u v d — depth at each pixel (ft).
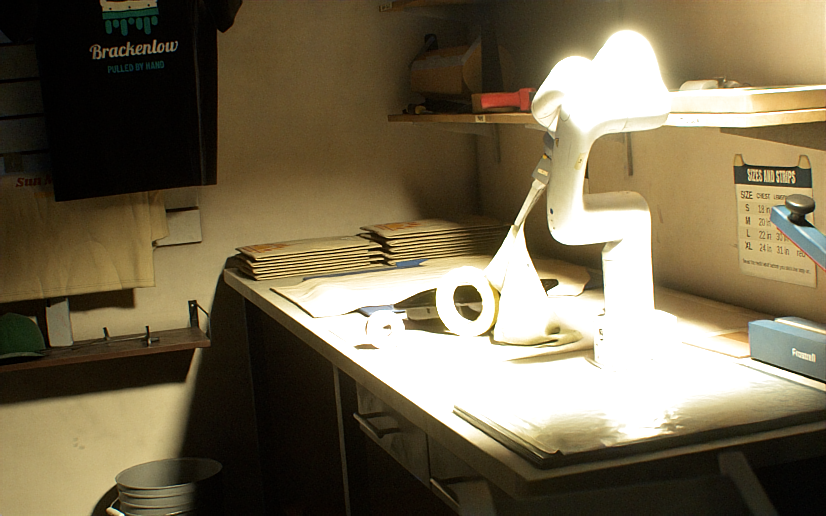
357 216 13.311
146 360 12.870
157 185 11.866
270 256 11.953
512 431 5.947
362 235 12.950
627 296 7.247
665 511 0.870
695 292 9.427
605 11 10.296
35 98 12.252
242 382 13.161
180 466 12.855
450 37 13.382
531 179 12.204
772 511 0.858
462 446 6.145
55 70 11.515
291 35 12.930
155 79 11.764
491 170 13.196
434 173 13.487
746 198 8.601
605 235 7.186
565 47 11.118
